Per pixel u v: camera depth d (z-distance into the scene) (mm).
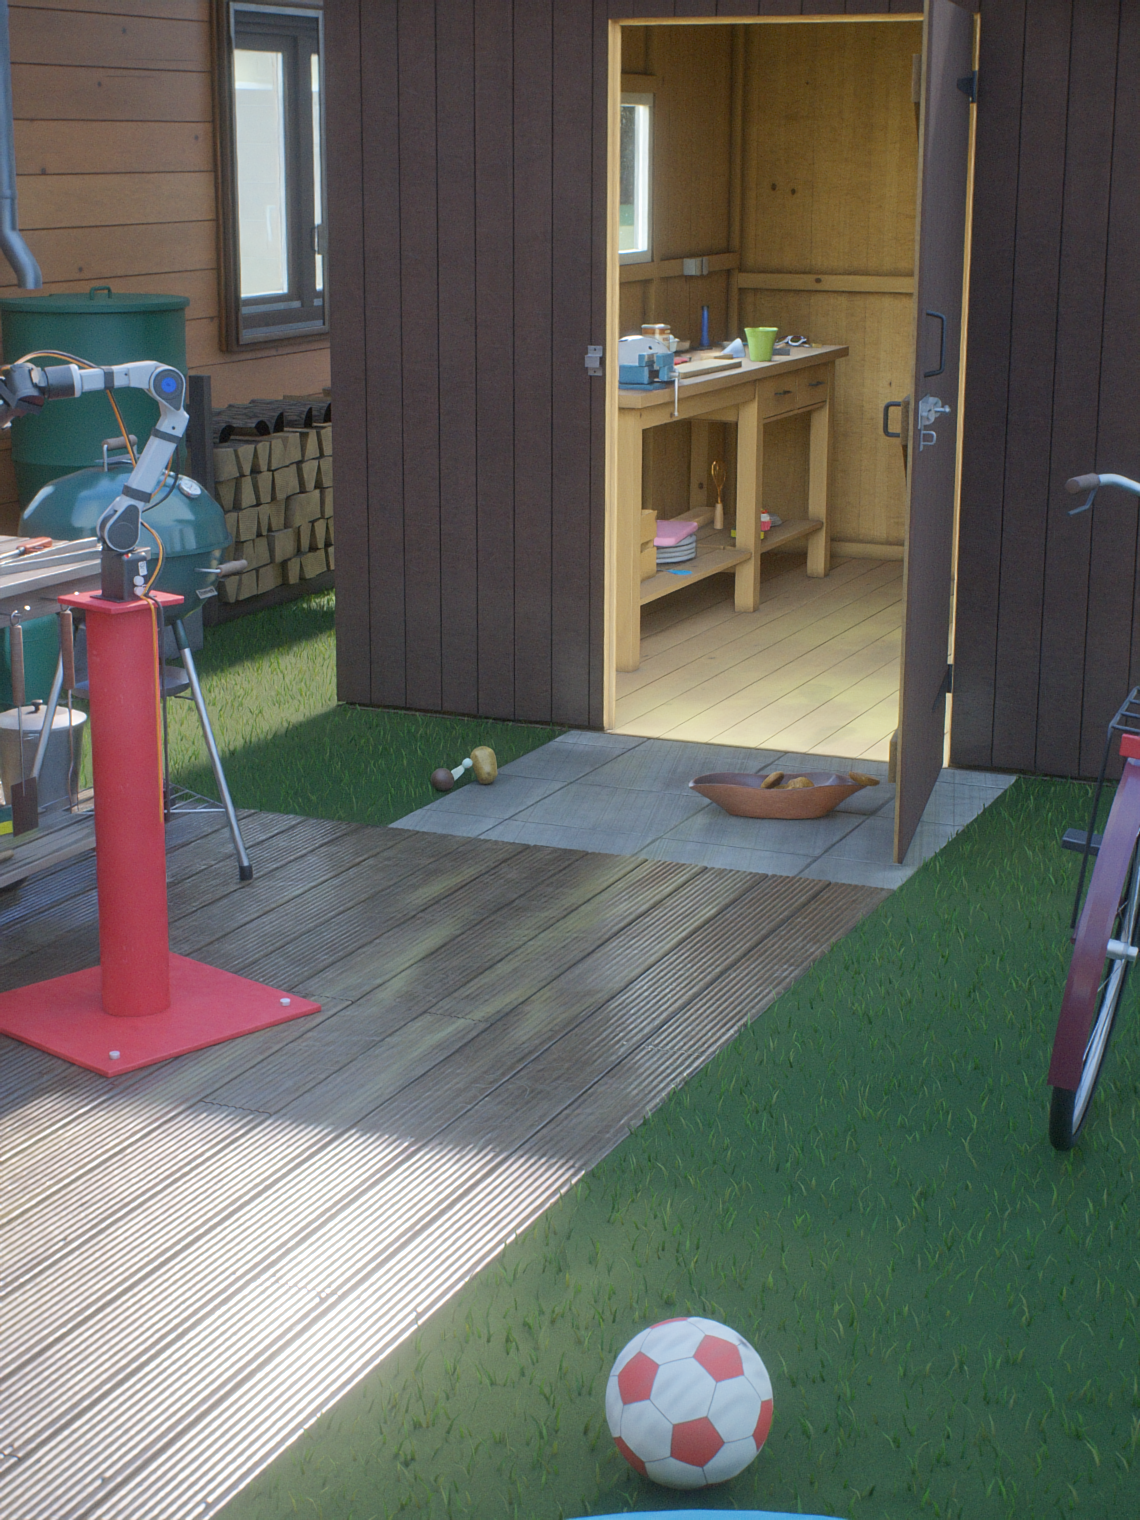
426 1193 4055
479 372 7094
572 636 7157
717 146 9895
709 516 9618
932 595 6177
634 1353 3138
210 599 8693
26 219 8203
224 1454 3251
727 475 10336
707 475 9829
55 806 6314
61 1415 3347
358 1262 3803
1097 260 6343
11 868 4850
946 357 6157
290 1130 4305
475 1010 4899
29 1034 4725
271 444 8919
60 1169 4142
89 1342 3552
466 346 7093
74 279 8478
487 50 6875
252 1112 4386
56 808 6318
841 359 10077
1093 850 4743
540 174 6891
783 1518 2726
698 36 9596
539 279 6959
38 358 7710
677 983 5060
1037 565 6573
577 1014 4885
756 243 10115
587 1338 3538
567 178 6863
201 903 5577
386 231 7114
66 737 6276
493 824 6235
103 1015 4828
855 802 6453
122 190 8684
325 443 9309
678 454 9843
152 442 4637
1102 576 6512
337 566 7414
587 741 7094
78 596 4694
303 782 6618
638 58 9088
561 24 6774
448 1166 4162
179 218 9025
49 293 8357
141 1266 3787
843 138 9880
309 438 9204
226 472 8651
